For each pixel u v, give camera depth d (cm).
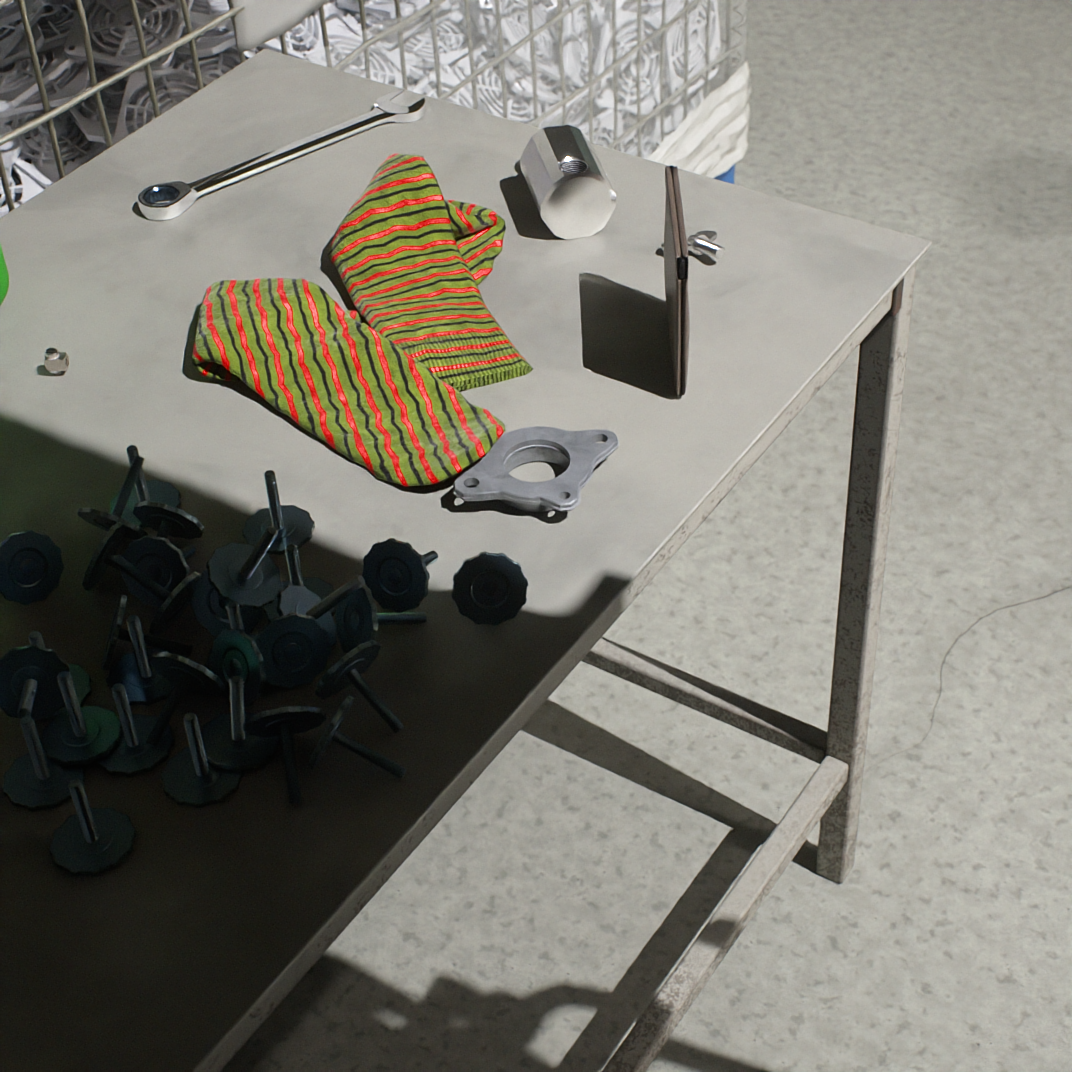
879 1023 145.6
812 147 246.1
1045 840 158.4
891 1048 143.9
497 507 99.8
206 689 89.2
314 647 89.8
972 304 217.8
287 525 98.8
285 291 111.5
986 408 203.0
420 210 116.0
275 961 78.4
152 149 130.1
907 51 265.0
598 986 149.3
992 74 258.9
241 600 90.0
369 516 99.6
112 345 112.5
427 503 100.2
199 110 134.0
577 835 160.9
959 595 181.3
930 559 185.3
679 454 102.5
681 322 102.7
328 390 106.8
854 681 140.3
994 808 161.3
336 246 116.3
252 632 93.3
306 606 91.9
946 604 180.4
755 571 185.0
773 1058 143.7
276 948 78.9
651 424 104.6
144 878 81.9
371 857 82.3
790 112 253.3
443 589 95.1
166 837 83.6
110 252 120.3
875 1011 146.5
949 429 200.6
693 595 182.8
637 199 122.5
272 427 105.8
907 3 276.2
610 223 120.4
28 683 87.6
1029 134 246.3
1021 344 211.5
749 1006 147.3
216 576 90.1
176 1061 74.9
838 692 142.0
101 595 95.8
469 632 92.7
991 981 148.1
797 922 153.1
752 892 137.0
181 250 120.1
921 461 196.7
